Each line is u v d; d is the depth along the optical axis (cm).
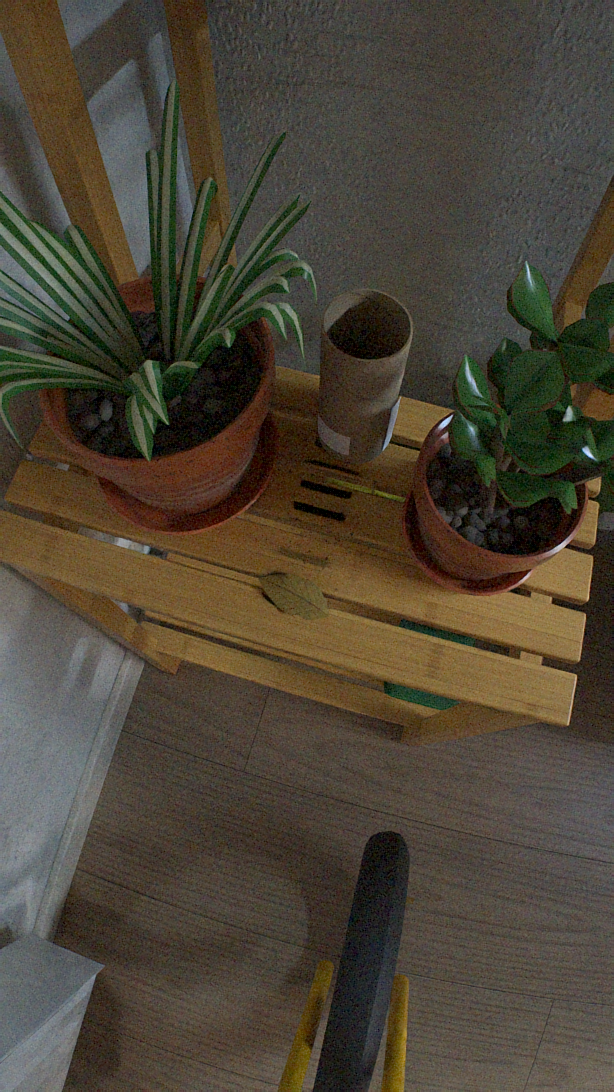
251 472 34.9
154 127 42.7
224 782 72.5
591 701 75.9
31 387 18.1
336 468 35.5
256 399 25.4
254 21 35.4
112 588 32.8
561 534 27.3
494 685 30.9
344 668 31.6
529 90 35.1
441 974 63.7
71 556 33.4
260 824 70.7
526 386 16.0
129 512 33.2
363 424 31.4
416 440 36.3
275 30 35.9
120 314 26.1
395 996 47.2
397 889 46.3
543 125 37.3
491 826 70.4
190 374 25.2
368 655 31.5
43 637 50.7
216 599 32.6
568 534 26.0
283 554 33.5
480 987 62.9
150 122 41.8
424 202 47.5
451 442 22.4
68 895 66.8
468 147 41.2
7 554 33.5
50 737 56.5
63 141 26.3
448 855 69.2
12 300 34.2
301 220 53.2
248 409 25.3
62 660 55.6
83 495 34.8
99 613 48.2
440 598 32.6
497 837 69.9
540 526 27.8
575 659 31.4
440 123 40.0
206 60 35.8
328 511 34.5
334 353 27.0
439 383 70.3
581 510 26.4
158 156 22.8
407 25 33.2
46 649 51.8
